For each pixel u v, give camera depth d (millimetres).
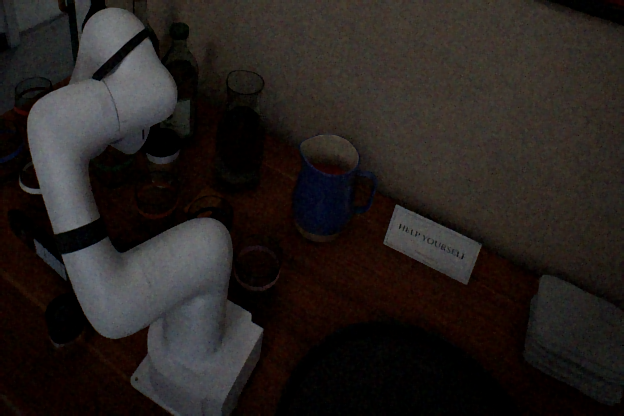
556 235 921
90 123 601
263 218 995
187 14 1203
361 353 803
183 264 603
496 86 877
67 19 3017
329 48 1028
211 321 666
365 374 778
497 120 899
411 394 762
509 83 863
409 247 955
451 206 1016
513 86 861
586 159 843
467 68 892
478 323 865
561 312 826
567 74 809
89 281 557
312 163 984
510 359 822
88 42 678
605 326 814
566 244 918
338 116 1081
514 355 827
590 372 772
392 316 861
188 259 607
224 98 1245
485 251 982
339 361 790
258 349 761
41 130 582
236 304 851
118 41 665
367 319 852
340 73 1037
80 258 560
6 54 2696
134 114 632
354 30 982
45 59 2693
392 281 913
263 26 1096
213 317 664
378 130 1040
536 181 903
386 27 944
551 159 874
